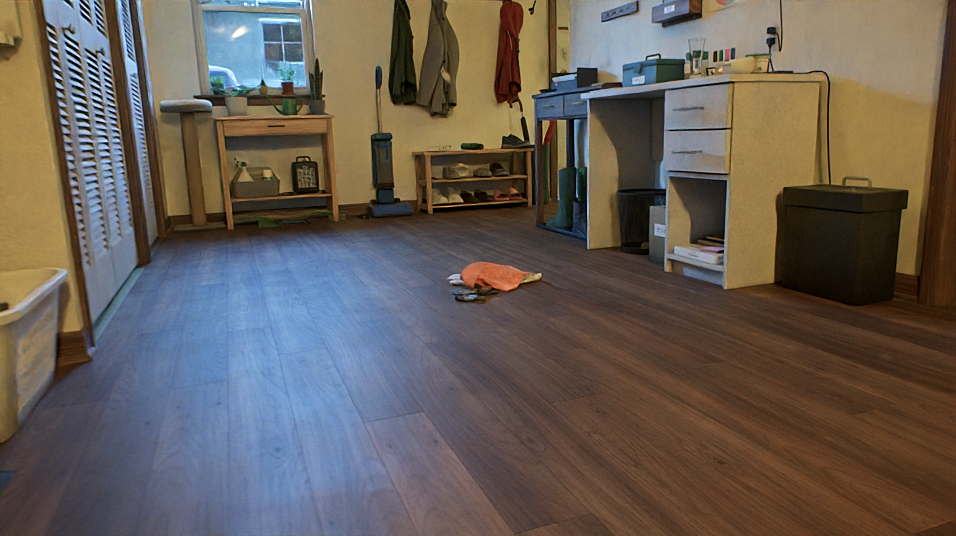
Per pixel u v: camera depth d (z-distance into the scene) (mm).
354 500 1050
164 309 2303
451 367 1639
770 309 2070
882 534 922
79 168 2115
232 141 4621
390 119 4998
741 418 1303
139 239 3166
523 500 1035
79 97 2312
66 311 1755
